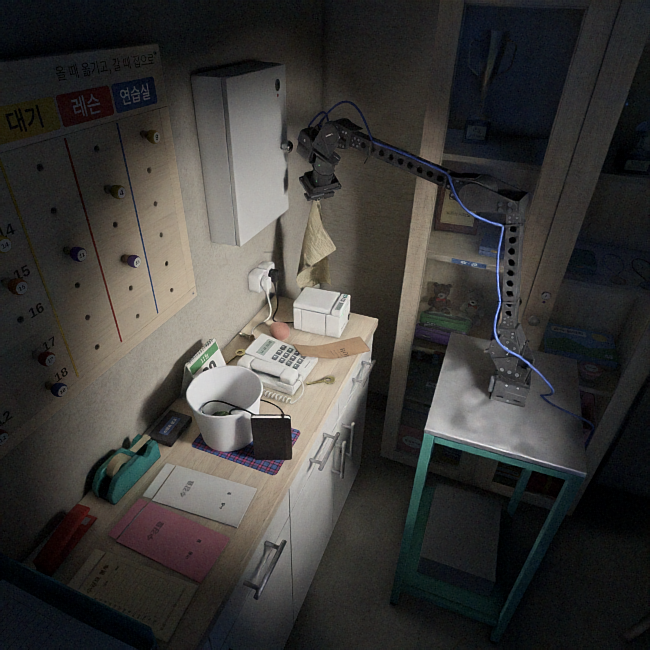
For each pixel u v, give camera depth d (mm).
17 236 734
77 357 904
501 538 1763
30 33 714
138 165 936
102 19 823
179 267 1136
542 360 1423
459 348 1462
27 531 929
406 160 1147
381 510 2016
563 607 1713
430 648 1596
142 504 1034
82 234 848
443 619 1671
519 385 1230
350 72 1686
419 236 1525
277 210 1421
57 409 887
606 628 1659
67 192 800
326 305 1518
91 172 836
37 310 798
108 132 850
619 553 1884
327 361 1456
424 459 1248
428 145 1368
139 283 1018
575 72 1155
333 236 2061
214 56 1127
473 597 1588
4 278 737
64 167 783
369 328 1603
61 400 891
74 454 1000
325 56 1688
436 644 1606
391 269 2043
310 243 1482
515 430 1192
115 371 1058
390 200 1882
